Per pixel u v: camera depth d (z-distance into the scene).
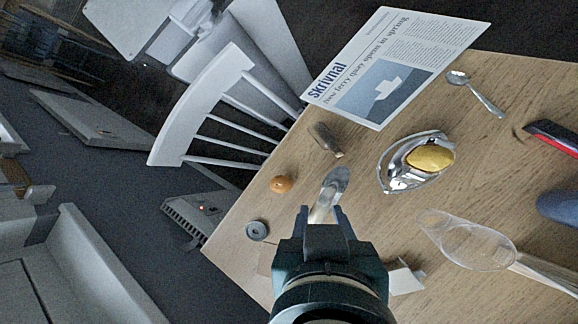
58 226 0.529
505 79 0.278
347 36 1.142
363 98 0.341
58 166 0.736
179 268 0.518
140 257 0.502
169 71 0.424
